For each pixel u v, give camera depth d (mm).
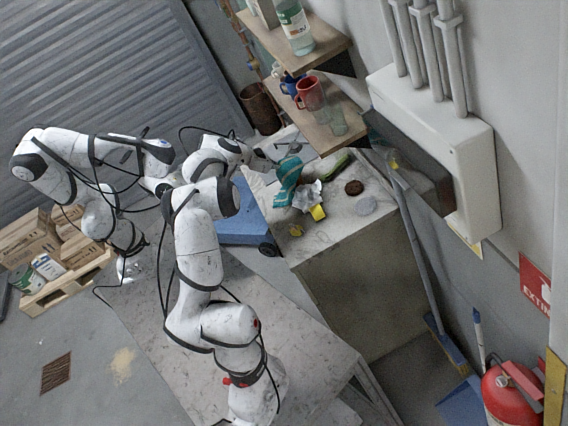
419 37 813
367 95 1301
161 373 1525
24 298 3400
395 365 2130
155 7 3157
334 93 1543
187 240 1094
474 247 1124
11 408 2891
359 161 1825
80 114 3411
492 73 659
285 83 1556
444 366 2041
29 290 3343
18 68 3105
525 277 928
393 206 1595
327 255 1622
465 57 705
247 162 1694
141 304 1789
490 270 1114
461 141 738
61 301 3433
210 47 3491
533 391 955
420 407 1964
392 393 2049
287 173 1773
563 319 628
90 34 3131
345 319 1895
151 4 3142
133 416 2498
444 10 643
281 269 2804
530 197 746
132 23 3169
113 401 2619
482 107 737
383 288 1855
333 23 1238
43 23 2997
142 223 3717
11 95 3182
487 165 780
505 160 759
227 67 3628
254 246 3032
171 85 3513
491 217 873
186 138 3792
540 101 591
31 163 1428
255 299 1584
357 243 1637
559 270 566
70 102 3343
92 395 2709
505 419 1096
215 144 1559
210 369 1461
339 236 1599
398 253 1751
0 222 3691
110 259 3355
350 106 1455
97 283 1986
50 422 2693
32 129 1517
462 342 1905
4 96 3169
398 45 877
